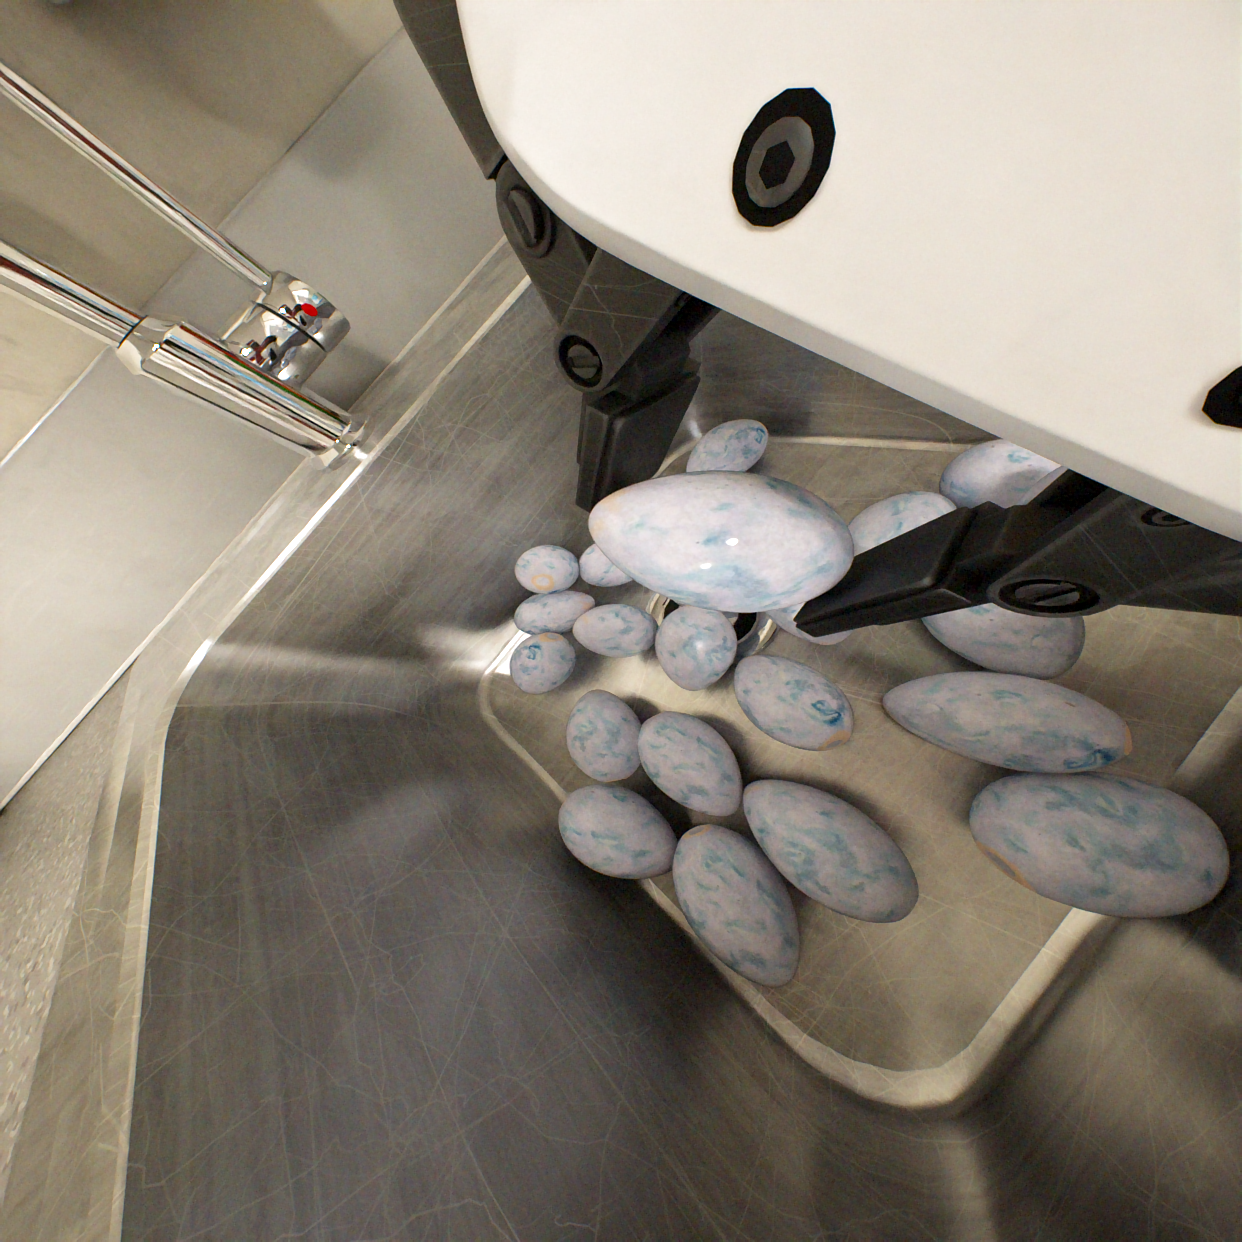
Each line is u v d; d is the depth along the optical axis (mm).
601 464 79
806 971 150
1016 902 132
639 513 79
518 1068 106
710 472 81
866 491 225
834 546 75
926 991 133
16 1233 71
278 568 189
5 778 242
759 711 163
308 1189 76
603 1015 127
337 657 229
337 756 192
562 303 59
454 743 244
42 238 164
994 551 55
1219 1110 78
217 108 175
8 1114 94
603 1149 97
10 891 169
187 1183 71
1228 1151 74
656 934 166
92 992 96
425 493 215
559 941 145
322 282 220
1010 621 135
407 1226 76
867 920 125
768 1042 141
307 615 208
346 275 224
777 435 273
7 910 160
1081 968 118
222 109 176
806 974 149
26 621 213
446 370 194
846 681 187
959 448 209
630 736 197
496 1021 114
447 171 229
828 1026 141
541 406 232
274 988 101
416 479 209
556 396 235
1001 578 53
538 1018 119
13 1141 89
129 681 218
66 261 170
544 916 153
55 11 143
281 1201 73
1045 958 124
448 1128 90
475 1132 91
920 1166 109
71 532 207
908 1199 103
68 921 126
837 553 76
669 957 158
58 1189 72
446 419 203
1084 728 114
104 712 231
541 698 275
